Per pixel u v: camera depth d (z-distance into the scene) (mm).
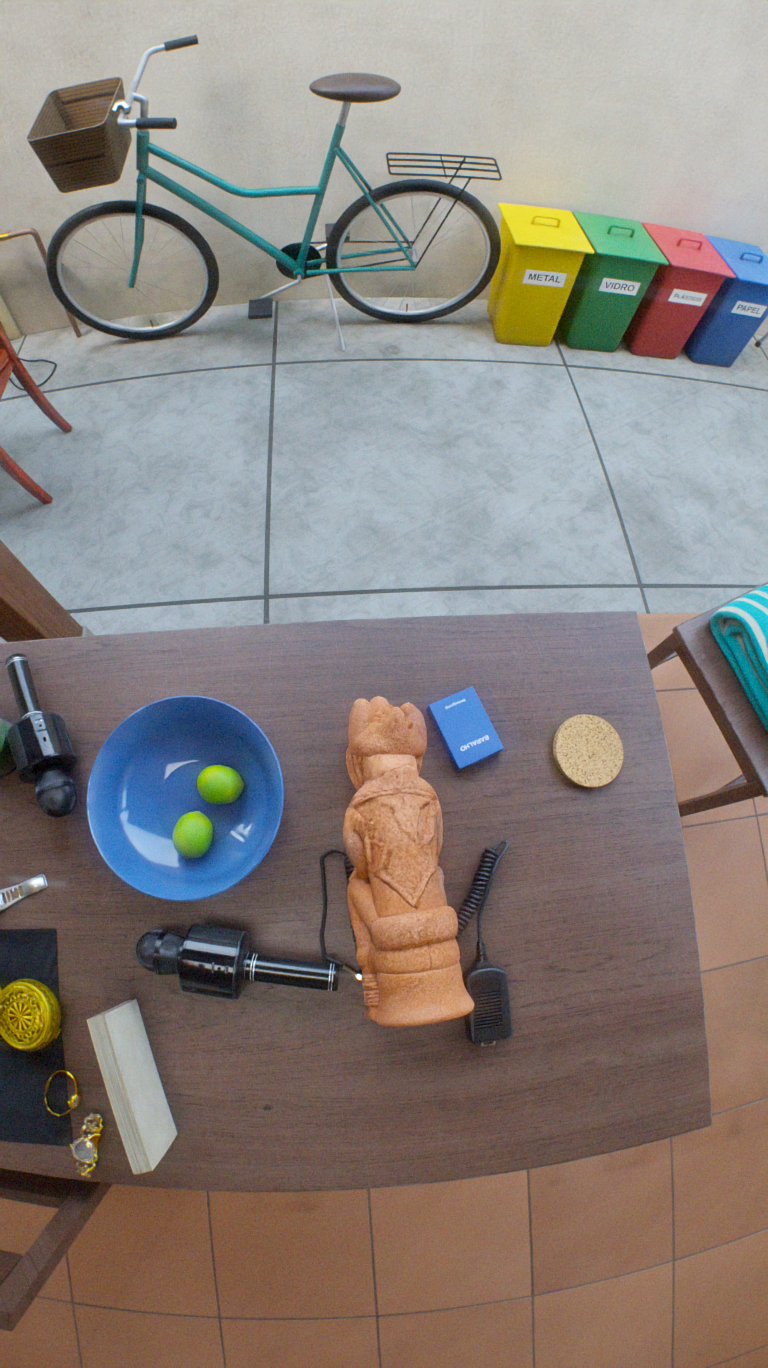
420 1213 1085
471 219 1822
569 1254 1034
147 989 616
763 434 1971
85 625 1498
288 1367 919
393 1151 556
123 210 1446
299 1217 1077
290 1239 1055
